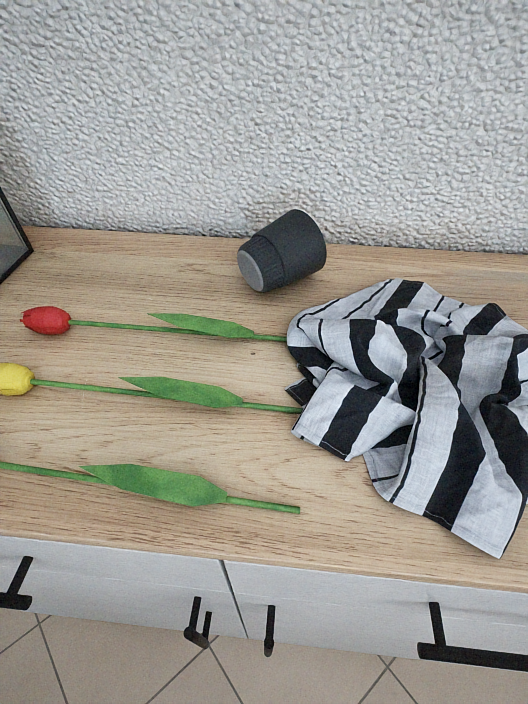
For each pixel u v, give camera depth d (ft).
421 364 1.276
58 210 2.017
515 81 1.420
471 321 1.512
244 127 1.628
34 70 1.545
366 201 1.819
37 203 1.998
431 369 1.228
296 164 1.722
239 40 1.408
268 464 1.156
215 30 1.393
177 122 1.639
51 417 1.262
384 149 1.639
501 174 1.669
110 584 1.528
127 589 1.583
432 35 1.346
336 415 1.193
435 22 1.319
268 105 1.557
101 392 1.330
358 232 1.944
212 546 1.002
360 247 1.937
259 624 2.061
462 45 1.358
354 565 0.974
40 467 1.097
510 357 1.231
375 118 1.555
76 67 1.523
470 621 1.366
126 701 2.825
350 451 1.151
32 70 1.545
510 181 1.687
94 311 1.607
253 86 1.513
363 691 2.869
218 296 1.676
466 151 1.614
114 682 2.896
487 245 1.929
